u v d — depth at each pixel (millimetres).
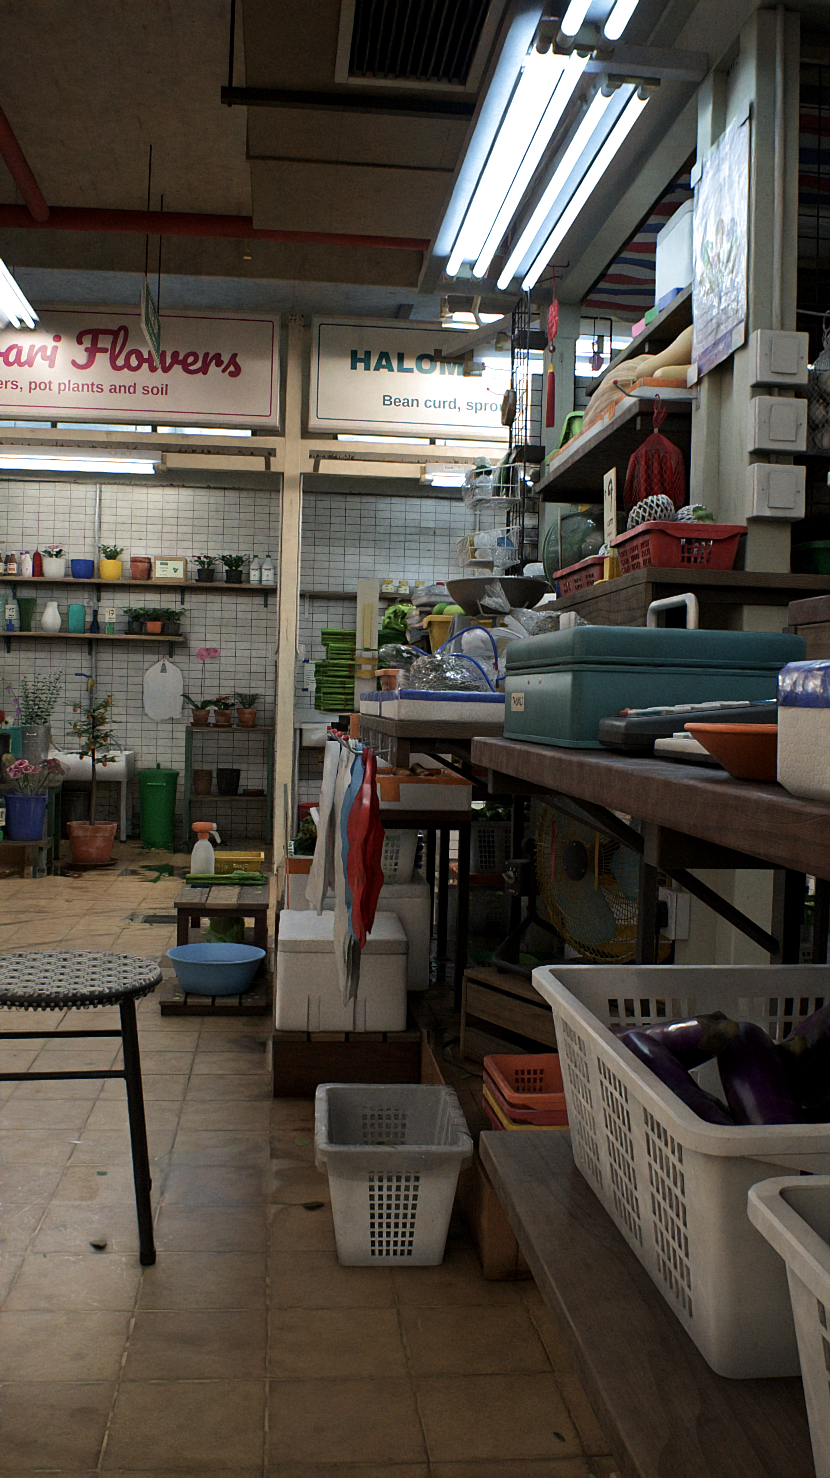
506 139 2437
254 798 7878
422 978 3349
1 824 6422
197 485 8033
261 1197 2291
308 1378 1669
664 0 2355
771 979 1162
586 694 891
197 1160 2466
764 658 907
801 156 2554
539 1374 1694
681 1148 813
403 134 3754
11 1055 3138
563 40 2001
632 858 2518
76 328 6314
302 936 2918
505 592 2408
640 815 622
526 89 2229
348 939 2368
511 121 2362
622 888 2526
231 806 8190
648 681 896
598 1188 1022
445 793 3118
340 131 3744
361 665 3937
